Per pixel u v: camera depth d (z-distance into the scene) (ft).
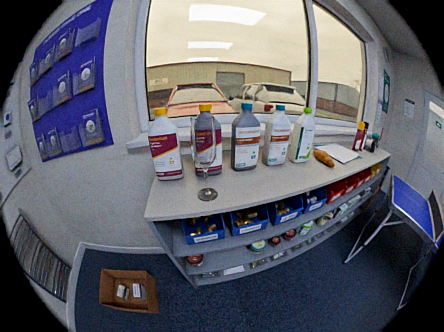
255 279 2.618
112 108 1.480
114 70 1.238
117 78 1.312
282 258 2.752
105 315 0.946
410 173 2.691
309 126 1.591
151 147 1.272
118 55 1.149
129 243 2.797
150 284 2.046
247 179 1.511
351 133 2.774
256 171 1.655
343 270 2.202
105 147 1.686
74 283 1.160
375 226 3.047
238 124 1.396
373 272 1.589
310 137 1.674
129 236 2.672
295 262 2.886
